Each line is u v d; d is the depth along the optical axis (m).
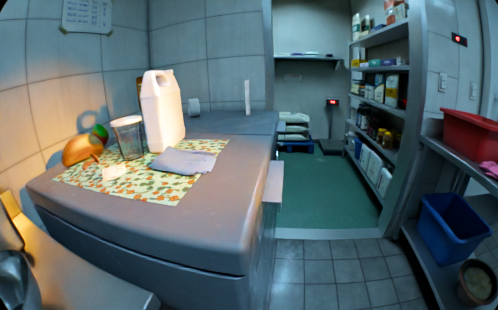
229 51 0.985
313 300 0.908
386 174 1.390
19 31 0.258
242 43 0.958
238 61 1.000
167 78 0.507
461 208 0.843
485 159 0.505
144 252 0.259
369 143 1.950
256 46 0.954
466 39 0.619
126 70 0.886
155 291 0.320
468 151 0.585
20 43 0.281
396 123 1.594
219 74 1.044
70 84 0.560
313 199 1.864
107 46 0.716
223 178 0.373
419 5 0.654
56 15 0.388
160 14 0.942
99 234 0.277
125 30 0.806
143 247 0.253
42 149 0.461
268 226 0.608
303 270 1.124
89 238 0.298
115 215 0.261
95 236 0.295
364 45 1.961
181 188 0.339
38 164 0.444
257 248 0.352
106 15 0.644
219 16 0.914
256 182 0.355
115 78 0.817
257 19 0.894
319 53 2.806
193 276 0.257
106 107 0.787
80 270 0.239
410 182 1.074
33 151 0.421
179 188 0.339
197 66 1.043
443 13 0.616
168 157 0.429
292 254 1.262
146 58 1.034
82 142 0.449
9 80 0.281
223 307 0.288
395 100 1.264
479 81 0.691
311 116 3.224
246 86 0.865
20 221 0.305
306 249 1.292
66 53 0.502
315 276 1.067
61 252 0.263
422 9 0.657
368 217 1.524
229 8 0.889
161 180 0.367
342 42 2.660
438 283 0.611
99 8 0.587
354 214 1.589
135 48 0.919
